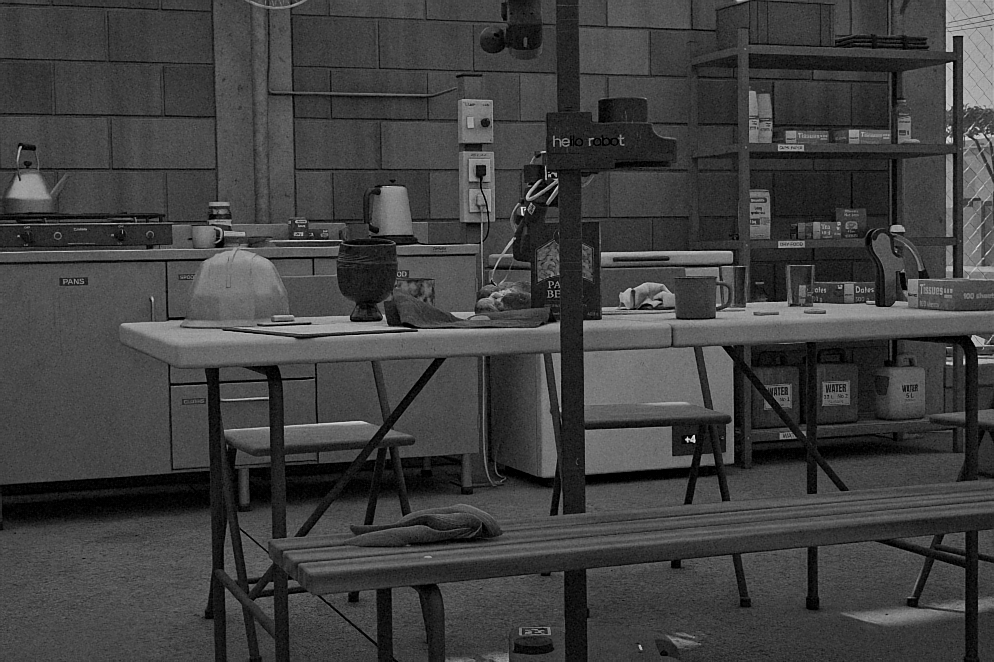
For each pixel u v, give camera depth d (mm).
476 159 5595
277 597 2624
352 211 6068
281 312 2961
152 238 5143
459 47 6194
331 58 6011
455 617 3683
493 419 6047
